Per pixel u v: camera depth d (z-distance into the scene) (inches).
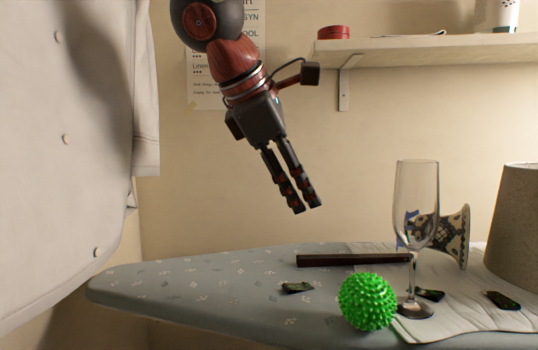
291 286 19.65
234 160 32.59
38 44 10.41
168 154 32.83
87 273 12.24
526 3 29.17
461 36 23.69
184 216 33.72
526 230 19.03
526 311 16.72
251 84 13.91
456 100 30.70
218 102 31.74
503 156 31.25
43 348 19.87
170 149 32.75
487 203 32.00
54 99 11.39
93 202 13.11
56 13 11.28
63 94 12.01
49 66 11.01
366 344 14.68
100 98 14.14
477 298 18.18
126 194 15.61
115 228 14.44
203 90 31.63
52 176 10.78
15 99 9.36
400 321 16.01
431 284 20.05
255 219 33.40
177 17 12.18
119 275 22.57
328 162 32.16
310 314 17.02
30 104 10.12
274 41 30.71
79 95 13.15
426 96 30.78
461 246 20.36
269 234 33.56
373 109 31.20
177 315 17.93
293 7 30.18
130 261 31.97
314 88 31.17
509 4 25.06
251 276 21.93
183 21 11.99
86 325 24.40
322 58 26.64
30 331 18.84
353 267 23.08
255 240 33.73
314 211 32.97
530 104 30.43
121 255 30.12
